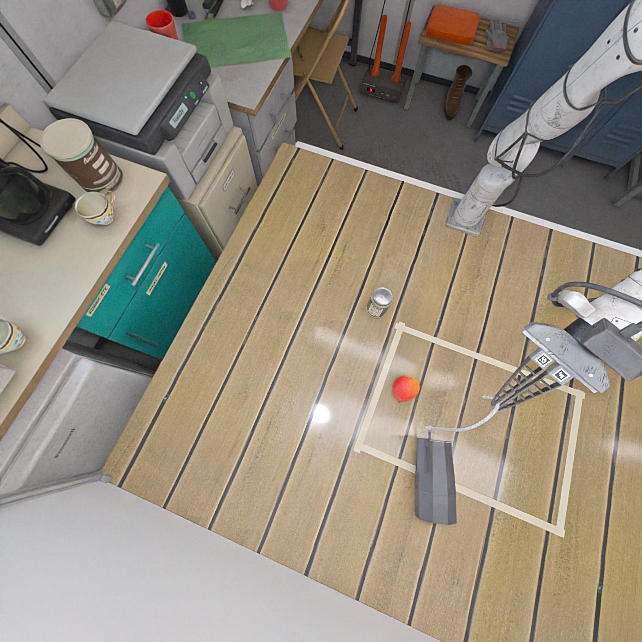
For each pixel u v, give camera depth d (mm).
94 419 1006
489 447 923
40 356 860
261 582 717
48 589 476
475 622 802
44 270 935
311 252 1108
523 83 1828
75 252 953
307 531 857
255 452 915
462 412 951
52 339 874
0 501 600
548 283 1078
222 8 1430
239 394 963
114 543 641
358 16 2154
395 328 1028
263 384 972
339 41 1895
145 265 1066
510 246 1120
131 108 980
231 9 1429
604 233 2023
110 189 1005
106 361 1102
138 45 1061
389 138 2242
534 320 1039
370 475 899
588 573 834
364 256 1104
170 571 626
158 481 891
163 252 1195
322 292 1063
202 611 557
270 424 938
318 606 717
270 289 1065
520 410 954
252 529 858
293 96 1607
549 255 1110
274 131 1543
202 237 1488
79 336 1621
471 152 2209
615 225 2041
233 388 968
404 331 1025
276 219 1146
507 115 2009
